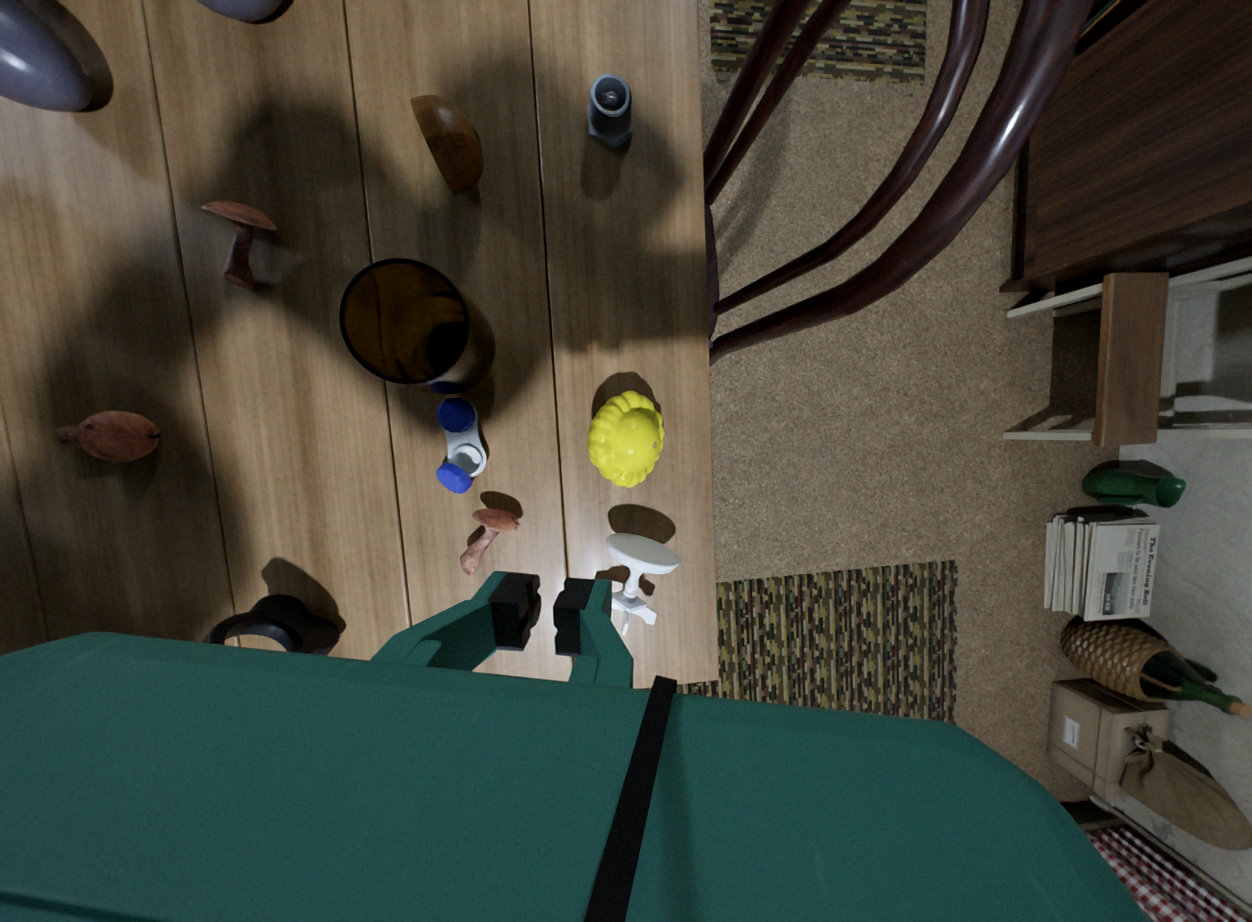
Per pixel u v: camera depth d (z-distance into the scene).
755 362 1.111
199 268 0.299
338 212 0.305
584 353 0.334
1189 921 0.999
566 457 0.340
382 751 0.062
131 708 0.068
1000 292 1.167
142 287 0.296
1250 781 1.040
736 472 1.134
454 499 0.333
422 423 0.325
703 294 0.339
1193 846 1.151
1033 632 1.285
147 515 0.311
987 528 1.233
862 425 1.160
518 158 0.315
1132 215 0.856
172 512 0.312
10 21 0.237
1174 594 1.160
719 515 1.140
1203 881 1.108
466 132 0.269
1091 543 1.148
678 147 0.326
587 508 0.346
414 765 0.060
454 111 0.265
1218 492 1.066
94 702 0.069
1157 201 0.817
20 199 0.284
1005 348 1.185
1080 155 0.940
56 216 0.287
